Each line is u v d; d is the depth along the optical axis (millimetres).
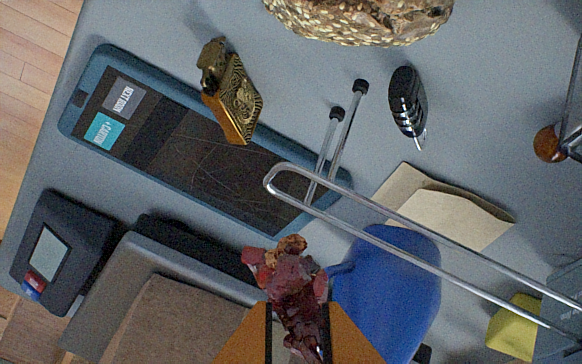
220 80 598
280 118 660
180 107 663
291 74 616
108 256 882
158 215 830
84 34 647
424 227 573
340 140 577
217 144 688
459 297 793
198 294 797
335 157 571
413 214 686
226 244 837
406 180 671
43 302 977
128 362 754
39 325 3485
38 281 938
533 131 593
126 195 817
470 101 587
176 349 770
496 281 754
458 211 674
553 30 521
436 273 609
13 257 999
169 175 745
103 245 838
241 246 832
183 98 655
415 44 560
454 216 680
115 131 714
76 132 732
